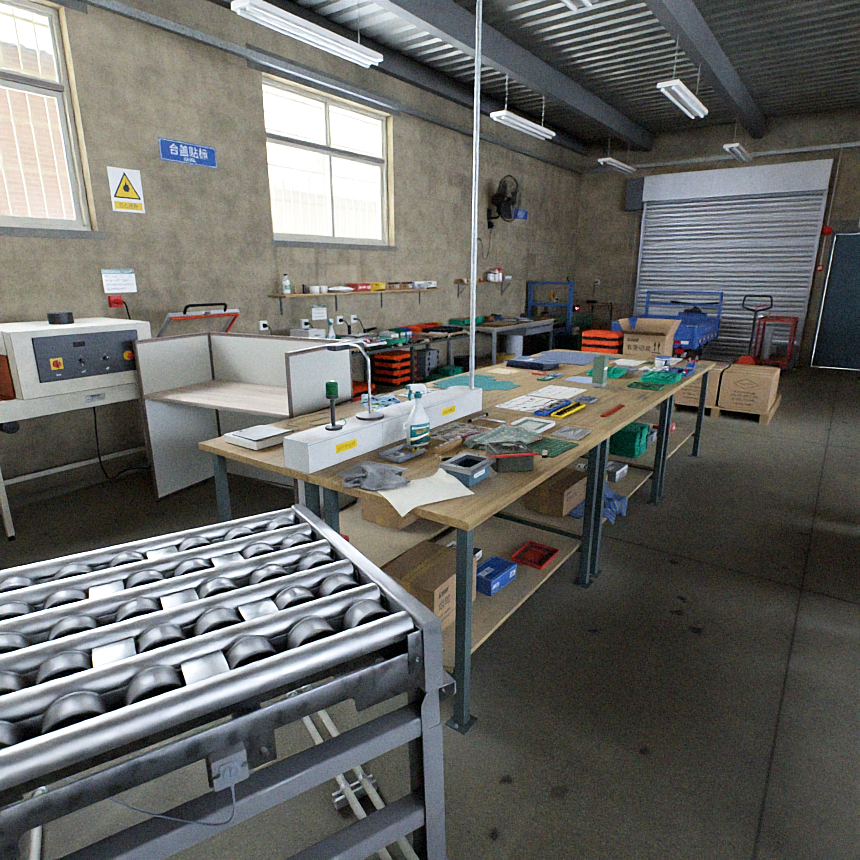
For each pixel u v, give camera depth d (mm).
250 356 3973
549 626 2531
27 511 3741
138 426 4610
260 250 5274
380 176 6584
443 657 1997
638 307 10602
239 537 1758
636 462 4015
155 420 3785
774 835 1595
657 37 5801
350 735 1313
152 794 1722
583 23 5451
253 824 1628
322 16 5290
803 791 1730
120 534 3415
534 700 2096
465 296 8193
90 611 1339
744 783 1757
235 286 5123
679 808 1676
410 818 1402
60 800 909
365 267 6434
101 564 1625
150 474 4417
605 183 10503
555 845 1568
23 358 3205
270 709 1076
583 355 4985
